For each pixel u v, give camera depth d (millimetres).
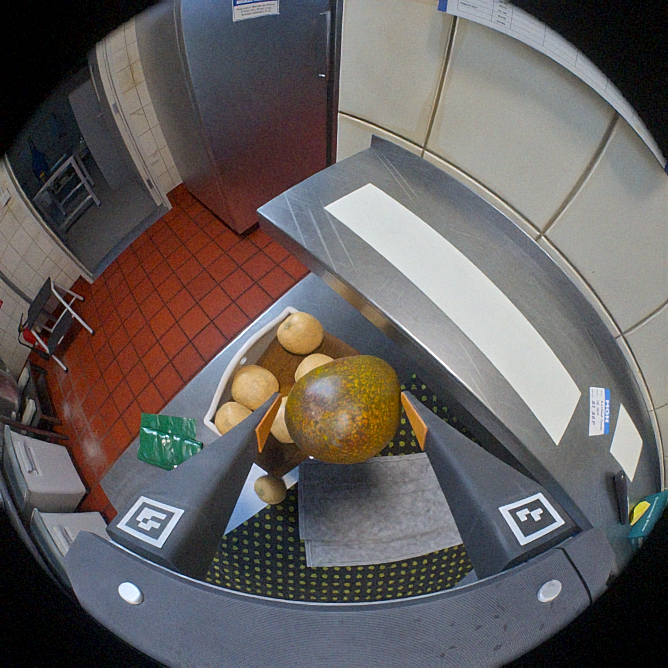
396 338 215
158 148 1245
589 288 188
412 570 315
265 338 310
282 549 331
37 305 930
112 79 496
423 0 65
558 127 108
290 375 314
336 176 258
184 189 1699
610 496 130
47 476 601
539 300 212
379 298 206
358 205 240
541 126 121
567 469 153
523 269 224
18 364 983
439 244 227
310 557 325
